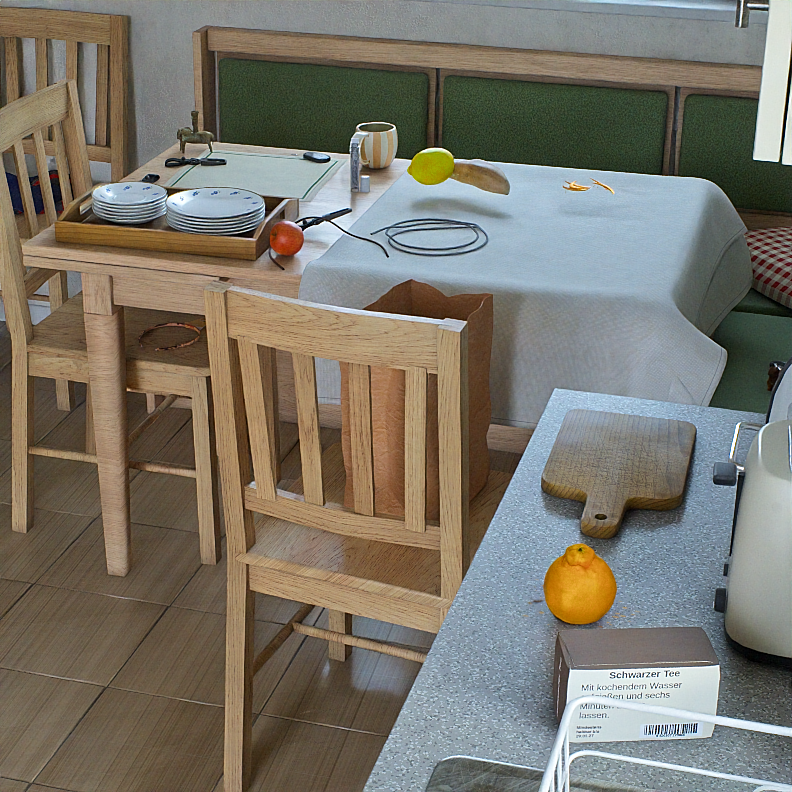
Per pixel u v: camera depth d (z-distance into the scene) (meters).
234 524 2.626
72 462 3.953
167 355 3.390
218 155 3.690
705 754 1.415
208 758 2.894
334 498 2.820
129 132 4.458
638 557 1.727
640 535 1.771
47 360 3.445
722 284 3.457
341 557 2.635
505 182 3.331
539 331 2.857
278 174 3.560
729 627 1.557
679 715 1.260
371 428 2.433
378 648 2.855
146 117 4.427
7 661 3.164
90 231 3.102
